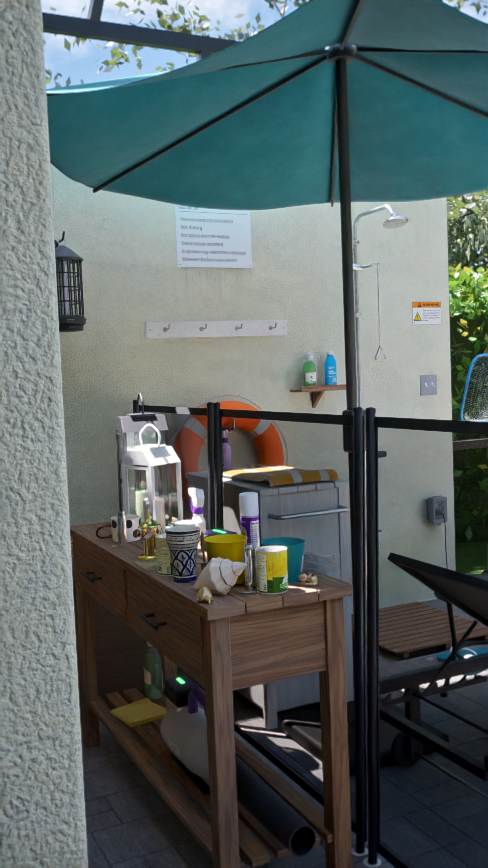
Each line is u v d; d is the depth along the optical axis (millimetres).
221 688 1944
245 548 2046
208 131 3251
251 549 2043
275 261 4287
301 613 2041
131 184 3549
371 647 2232
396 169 3557
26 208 877
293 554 2090
